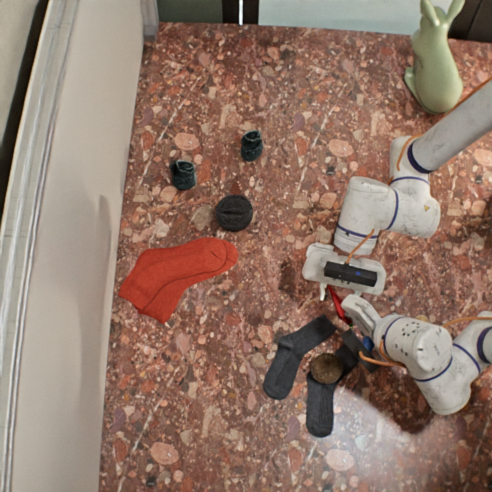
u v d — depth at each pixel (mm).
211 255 1946
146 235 1978
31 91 1096
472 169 2072
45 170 1076
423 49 1982
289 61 2193
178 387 1829
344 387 1837
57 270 1328
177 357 1858
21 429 1098
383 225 1715
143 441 1776
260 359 1860
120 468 1749
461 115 1531
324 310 1911
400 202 1701
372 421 1805
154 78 2162
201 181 2039
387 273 1951
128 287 1919
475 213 2021
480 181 2058
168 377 1838
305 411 1813
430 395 1550
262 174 2050
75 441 1486
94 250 1661
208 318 1897
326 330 1888
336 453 1774
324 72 2181
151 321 1891
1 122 1102
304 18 2428
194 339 1876
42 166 1058
